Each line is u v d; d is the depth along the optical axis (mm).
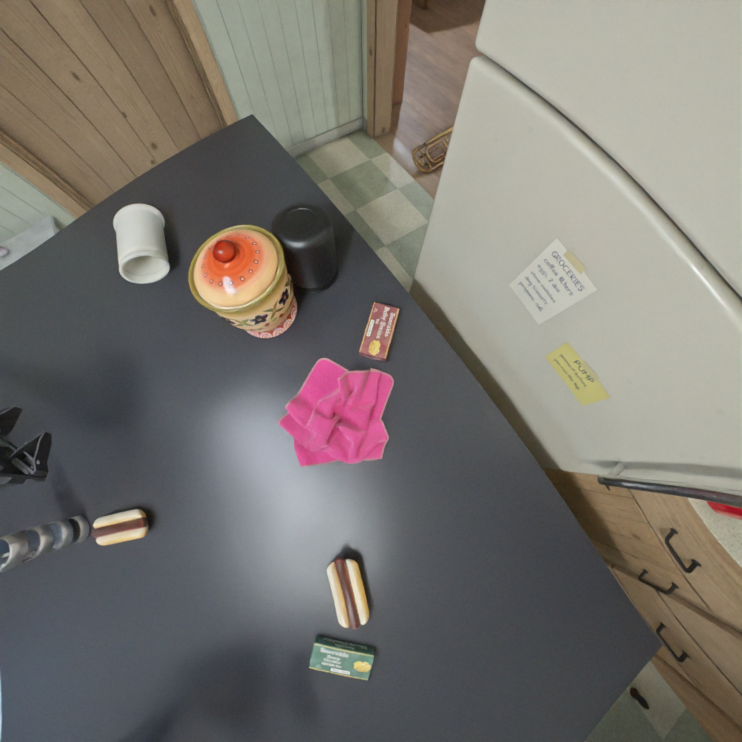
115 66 948
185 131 1325
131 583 545
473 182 506
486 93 364
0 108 893
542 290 514
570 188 354
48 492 586
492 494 609
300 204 562
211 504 597
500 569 570
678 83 204
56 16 823
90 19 850
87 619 521
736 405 289
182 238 756
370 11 1124
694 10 188
